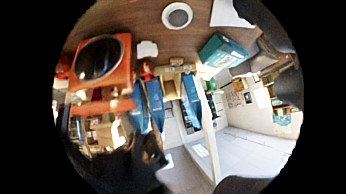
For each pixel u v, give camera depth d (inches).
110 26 6.25
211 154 54.64
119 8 4.67
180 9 6.56
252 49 29.66
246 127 151.93
